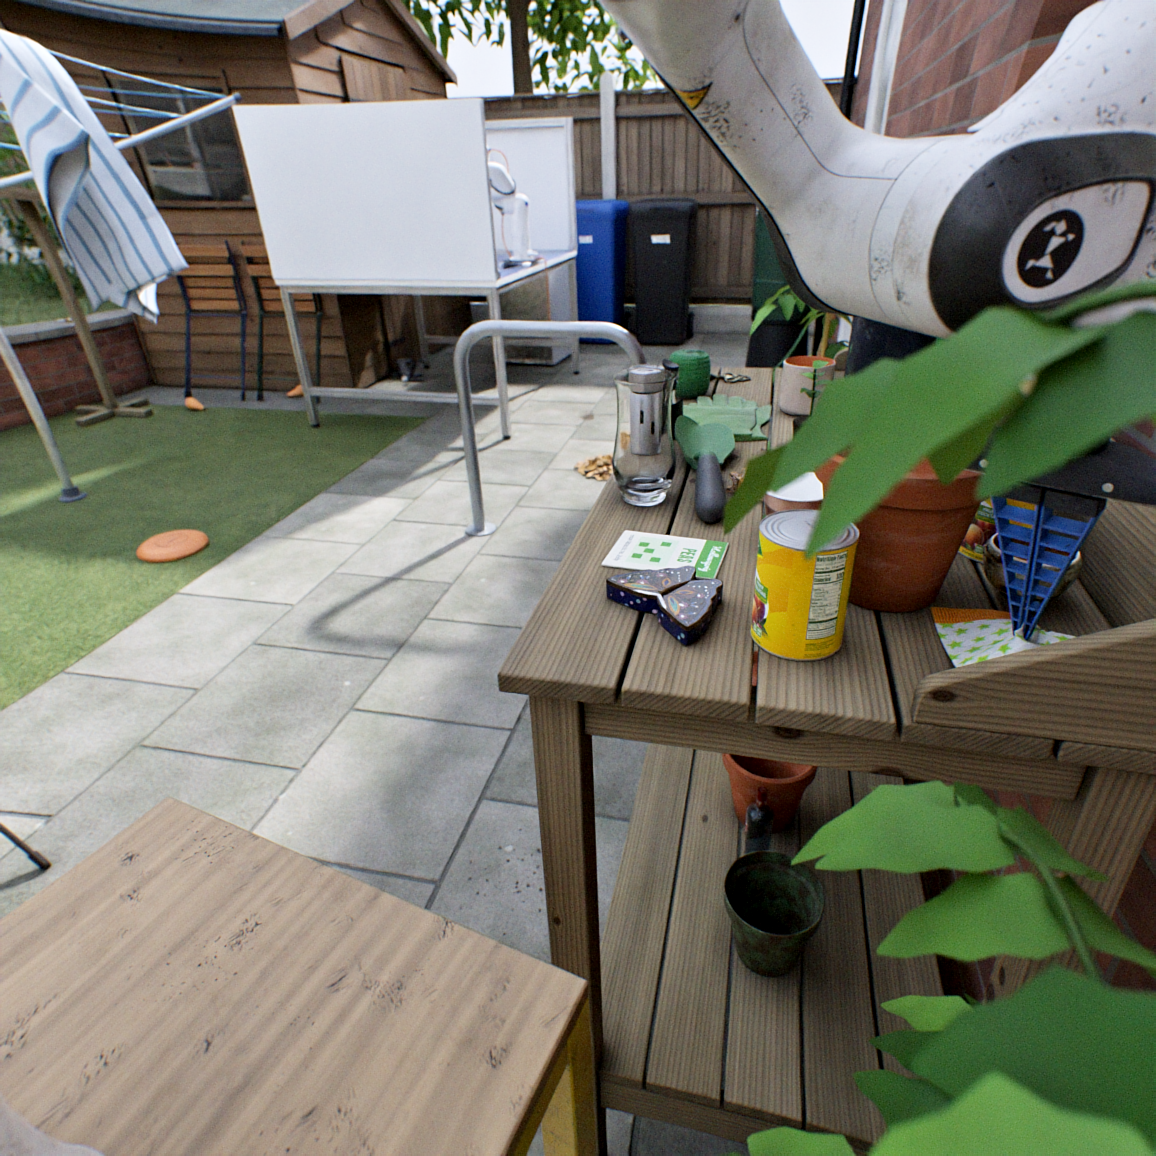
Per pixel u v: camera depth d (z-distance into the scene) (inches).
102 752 70.84
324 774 67.37
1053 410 5.83
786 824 46.91
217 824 22.24
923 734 20.85
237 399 183.55
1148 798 21.13
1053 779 21.98
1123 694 18.95
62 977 18.39
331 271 142.84
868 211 15.25
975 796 12.62
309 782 66.54
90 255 98.47
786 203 16.90
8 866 59.92
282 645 86.23
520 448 146.61
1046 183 12.97
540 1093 15.97
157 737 72.51
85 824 63.03
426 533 112.38
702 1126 35.24
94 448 151.80
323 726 73.27
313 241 140.88
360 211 136.14
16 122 89.08
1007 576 21.20
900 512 23.36
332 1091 15.74
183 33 155.90
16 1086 16.67
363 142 130.37
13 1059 17.09
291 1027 16.90
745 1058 35.35
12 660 85.16
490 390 186.54
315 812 63.37
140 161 169.85
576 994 17.35
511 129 176.95
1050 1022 6.44
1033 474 5.55
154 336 190.39
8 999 18.16
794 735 23.32
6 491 131.66
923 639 24.40
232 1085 15.99
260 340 179.45
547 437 152.39
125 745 71.60
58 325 174.37
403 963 18.15
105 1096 16.18
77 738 72.75
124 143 113.50
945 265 13.74
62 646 87.19
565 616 26.19
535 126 174.04
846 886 43.58
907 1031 16.83
